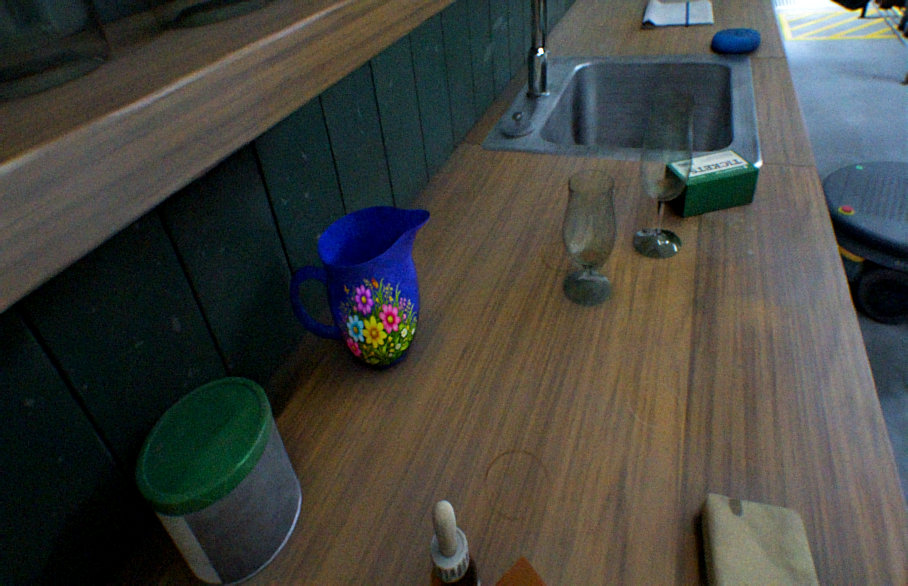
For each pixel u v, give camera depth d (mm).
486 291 597
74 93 196
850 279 1743
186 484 339
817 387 432
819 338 471
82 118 165
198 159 200
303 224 558
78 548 372
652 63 1103
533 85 1023
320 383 525
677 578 338
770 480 378
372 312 468
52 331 340
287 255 541
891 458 377
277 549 392
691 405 437
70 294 347
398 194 742
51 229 155
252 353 510
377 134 672
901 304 1664
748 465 389
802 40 3872
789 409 420
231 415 380
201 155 201
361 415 485
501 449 433
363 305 465
